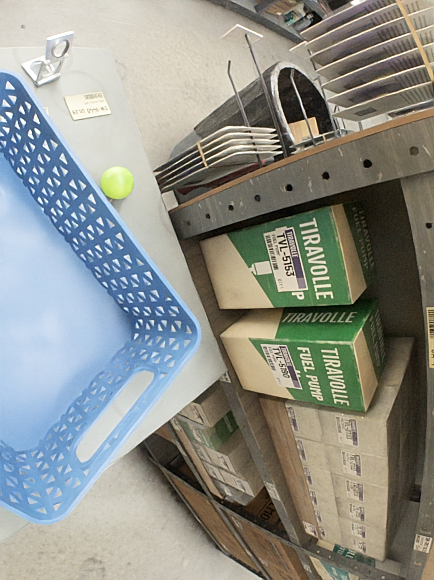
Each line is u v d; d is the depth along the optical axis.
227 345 0.439
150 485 1.161
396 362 0.451
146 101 1.271
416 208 0.193
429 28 0.153
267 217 0.548
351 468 0.412
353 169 0.211
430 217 0.188
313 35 0.230
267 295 0.372
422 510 0.291
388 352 0.489
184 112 1.441
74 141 0.280
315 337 0.332
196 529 1.306
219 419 0.649
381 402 0.377
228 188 0.302
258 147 0.340
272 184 0.266
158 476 1.196
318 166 0.229
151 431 0.327
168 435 0.909
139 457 1.144
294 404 0.449
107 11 1.088
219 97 1.646
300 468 0.499
